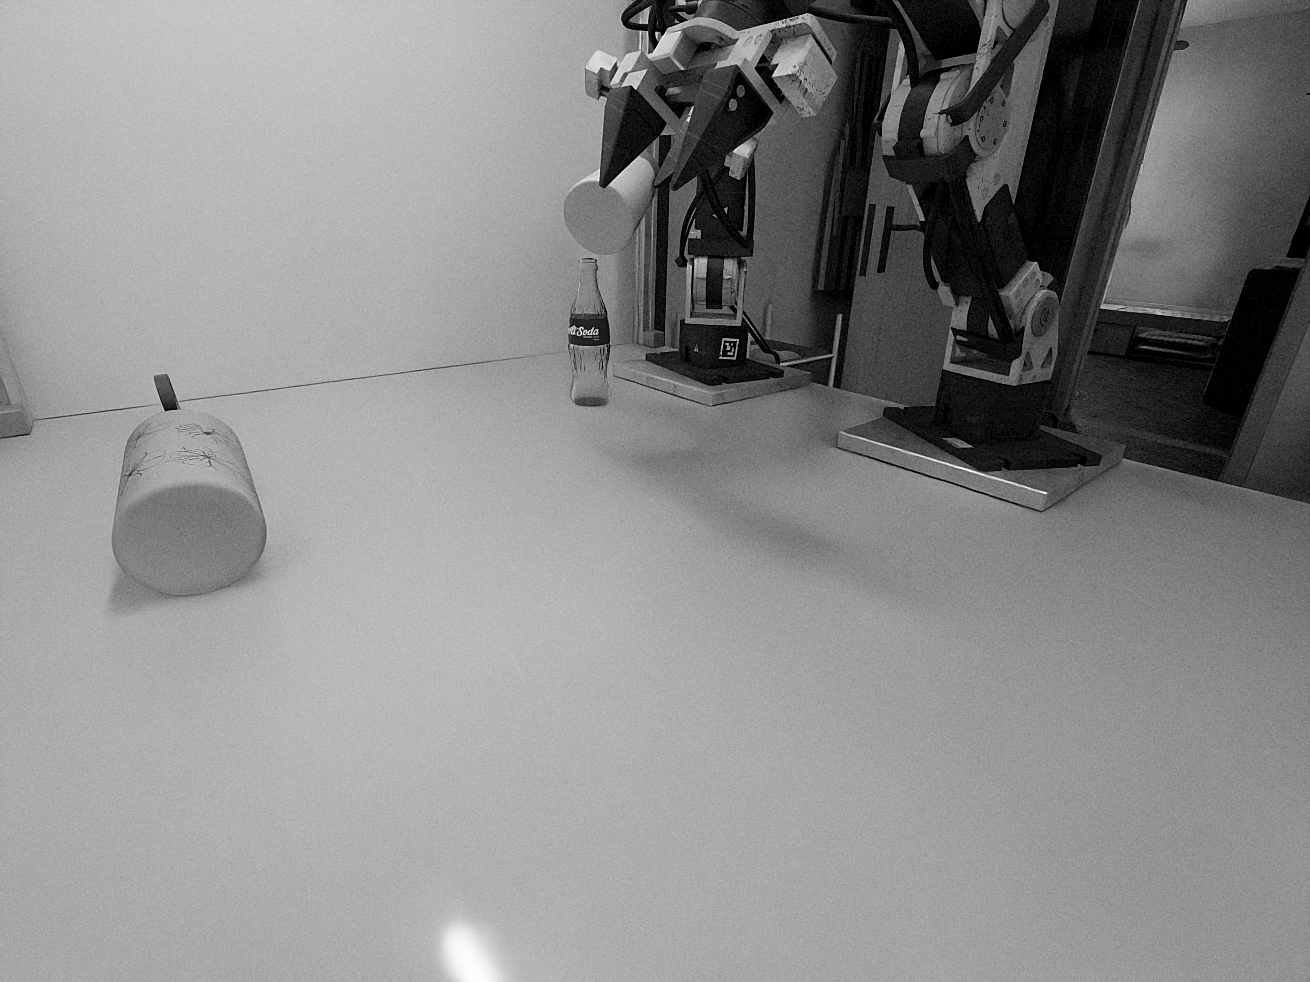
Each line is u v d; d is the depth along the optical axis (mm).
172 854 244
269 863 242
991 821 266
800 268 2092
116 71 669
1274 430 1966
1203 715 327
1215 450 3321
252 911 225
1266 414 1965
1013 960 216
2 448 630
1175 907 235
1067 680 350
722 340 899
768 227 1939
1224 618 409
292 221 810
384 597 407
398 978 207
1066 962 216
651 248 1145
